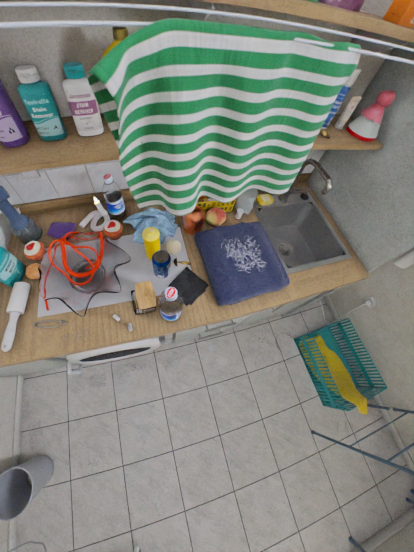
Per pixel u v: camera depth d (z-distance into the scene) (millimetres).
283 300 789
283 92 253
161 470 1092
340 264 905
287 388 1394
